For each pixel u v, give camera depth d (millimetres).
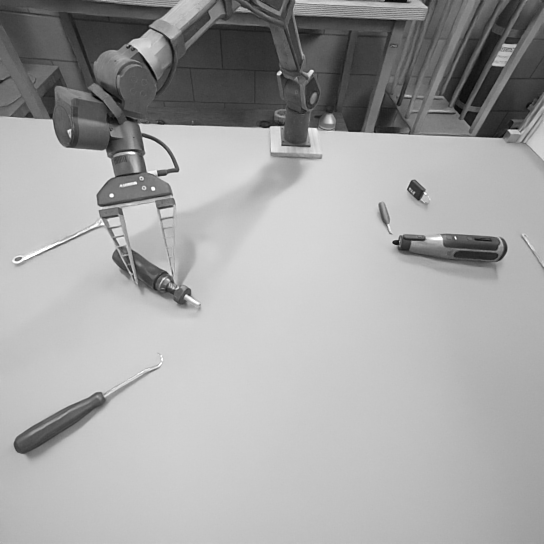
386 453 426
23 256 589
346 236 679
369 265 632
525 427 458
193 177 778
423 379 493
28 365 472
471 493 405
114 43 1879
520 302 596
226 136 906
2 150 803
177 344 506
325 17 1243
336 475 407
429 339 537
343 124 2030
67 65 1953
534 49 2038
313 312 557
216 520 373
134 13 1205
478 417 462
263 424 440
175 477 396
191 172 790
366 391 476
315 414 452
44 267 585
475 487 409
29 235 632
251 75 2045
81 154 813
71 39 1763
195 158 829
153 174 522
